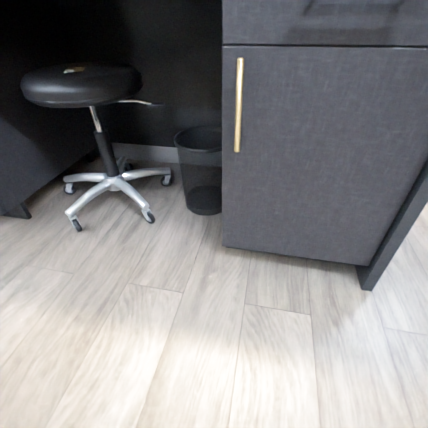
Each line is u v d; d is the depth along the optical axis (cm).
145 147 135.5
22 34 89.9
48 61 101.4
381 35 40.8
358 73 44.5
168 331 65.9
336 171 56.2
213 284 77.0
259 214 67.7
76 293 74.9
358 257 70.1
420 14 38.5
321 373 58.1
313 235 68.5
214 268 81.8
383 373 58.0
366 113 48.0
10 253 87.4
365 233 64.8
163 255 86.2
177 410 52.9
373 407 53.1
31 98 72.3
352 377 57.4
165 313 69.8
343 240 67.6
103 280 78.4
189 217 101.9
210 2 92.8
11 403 54.0
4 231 96.2
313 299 72.8
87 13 102.5
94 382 56.9
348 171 55.7
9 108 88.5
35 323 67.8
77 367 59.3
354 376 57.6
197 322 67.7
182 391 55.5
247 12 42.3
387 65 43.0
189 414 52.3
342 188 58.4
